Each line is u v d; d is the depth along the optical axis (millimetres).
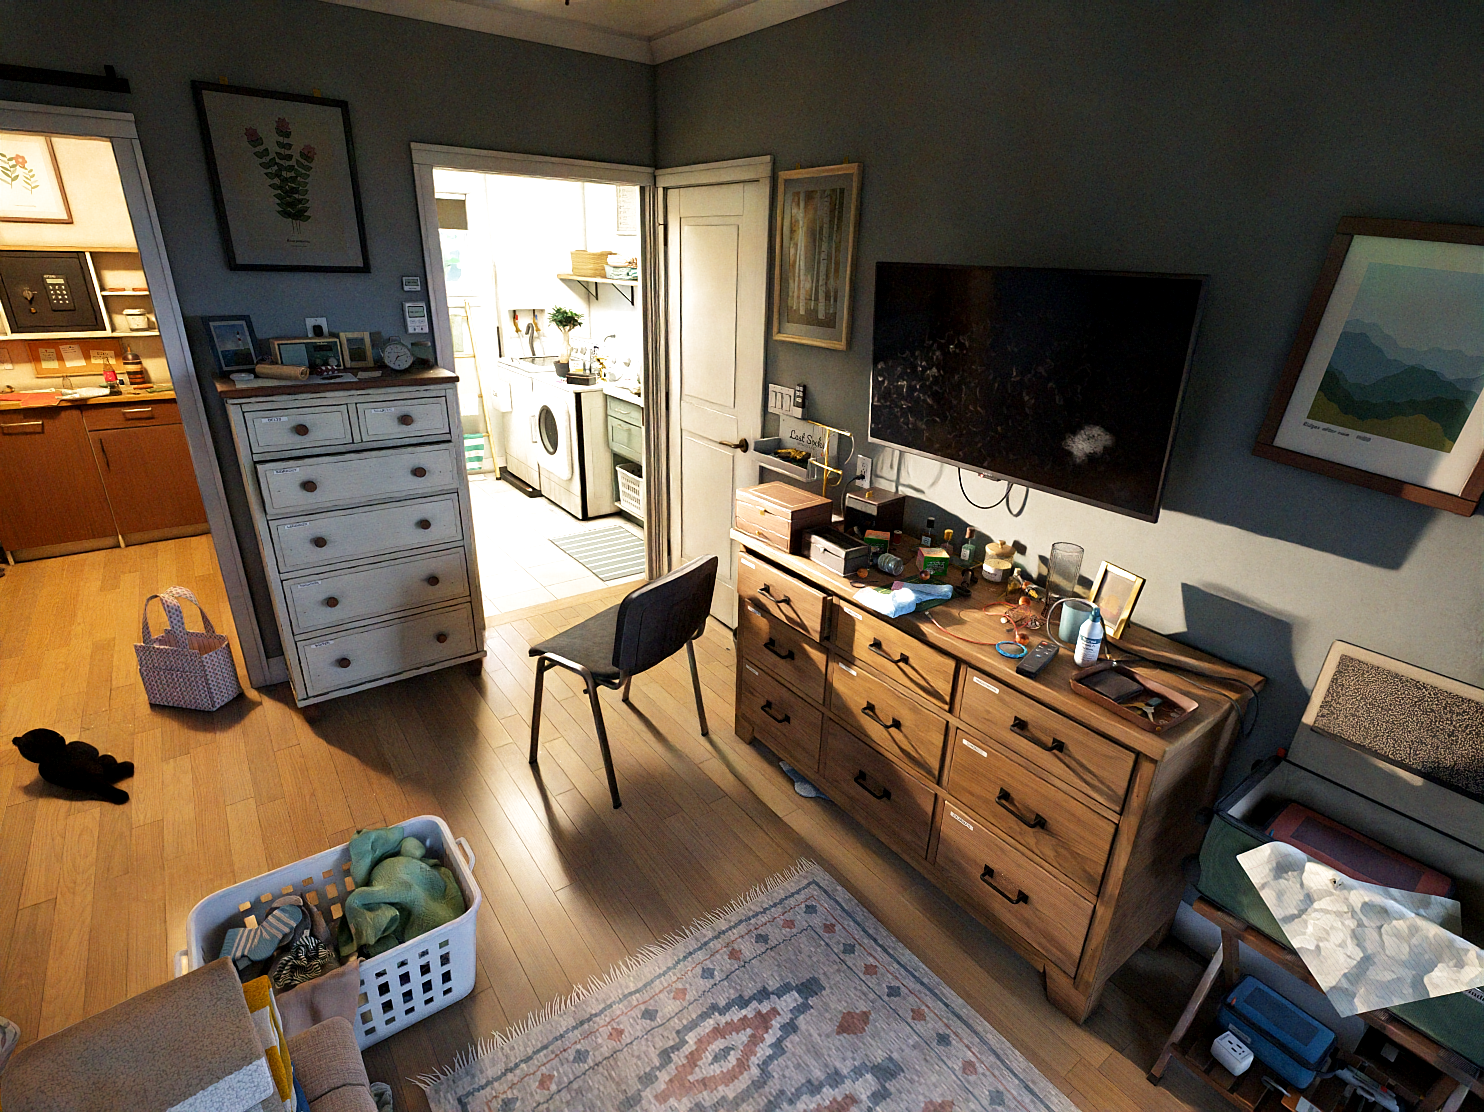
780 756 2690
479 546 4660
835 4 2404
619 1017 1818
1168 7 1659
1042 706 1729
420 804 2496
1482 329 1344
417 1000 1758
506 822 2431
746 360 3174
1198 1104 1673
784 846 2373
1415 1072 1753
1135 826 1602
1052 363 1859
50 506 4172
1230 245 1659
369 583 2824
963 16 2058
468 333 5760
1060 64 1875
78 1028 962
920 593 2116
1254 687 1720
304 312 2795
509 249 5656
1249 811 1668
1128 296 1667
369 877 1900
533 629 3669
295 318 2784
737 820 2476
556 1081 1672
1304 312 1575
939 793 2067
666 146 3320
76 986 1846
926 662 2000
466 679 3226
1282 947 1446
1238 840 1467
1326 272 1500
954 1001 1886
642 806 2523
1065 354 1824
